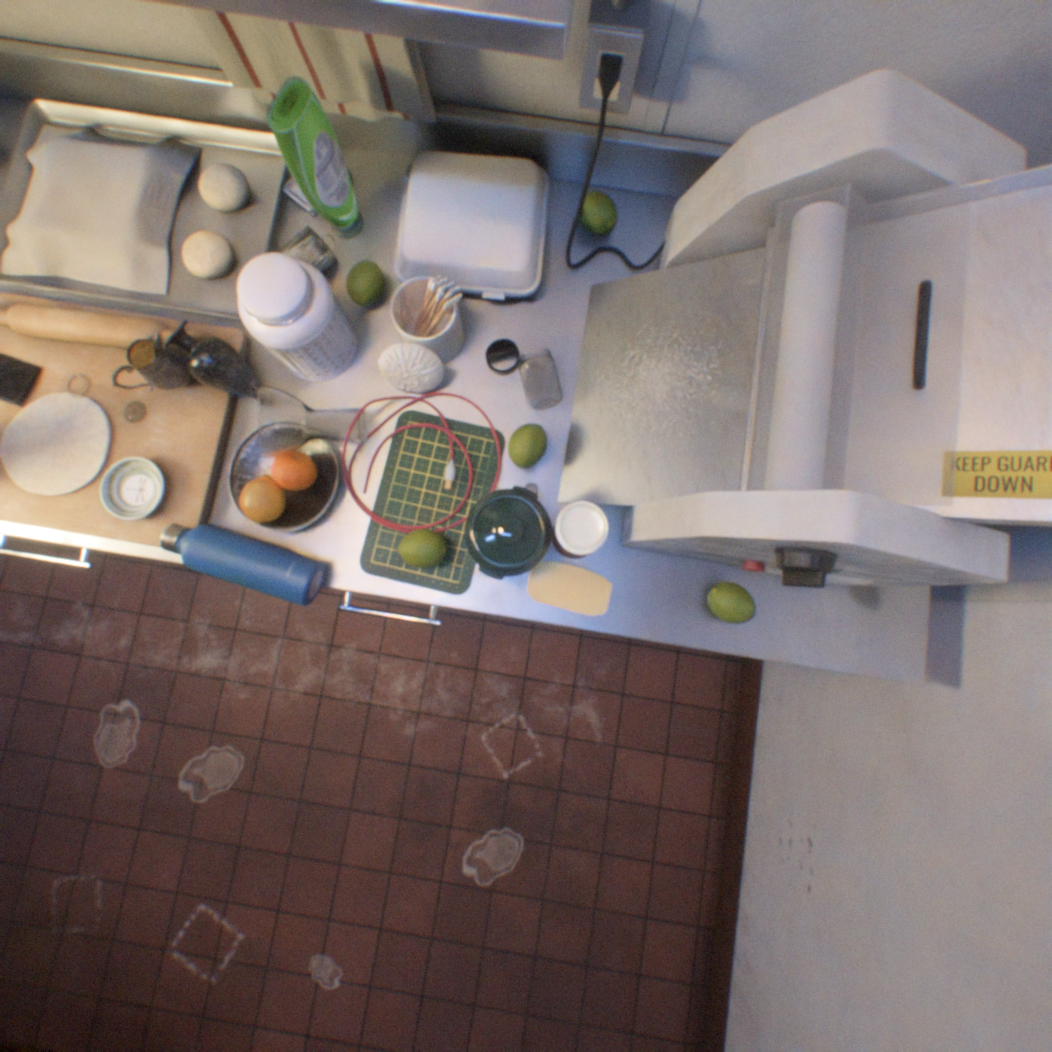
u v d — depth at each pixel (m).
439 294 0.791
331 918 1.644
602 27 0.683
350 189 0.889
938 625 0.946
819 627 0.870
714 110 0.822
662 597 0.876
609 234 0.956
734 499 0.621
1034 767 0.737
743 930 1.462
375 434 0.910
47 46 0.890
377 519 0.884
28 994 1.617
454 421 0.910
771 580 0.879
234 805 1.685
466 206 0.875
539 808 1.685
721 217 0.734
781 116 0.679
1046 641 0.748
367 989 1.619
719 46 0.730
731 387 0.762
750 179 0.690
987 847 0.787
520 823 1.679
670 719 1.719
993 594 0.841
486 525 0.773
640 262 0.950
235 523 0.891
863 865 1.039
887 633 0.869
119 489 0.864
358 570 0.881
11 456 0.872
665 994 1.618
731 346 0.773
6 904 1.649
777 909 1.313
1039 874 0.708
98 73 0.903
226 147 0.976
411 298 0.882
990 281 0.618
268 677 1.735
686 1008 1.613
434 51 0.802
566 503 0.895
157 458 0.880
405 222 0.875
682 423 0.792
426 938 1.637
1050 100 0.730
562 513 0.781
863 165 0.621
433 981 1.622
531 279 0.888
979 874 0.793
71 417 0.880
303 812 1.683
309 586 0.817
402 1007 1.613
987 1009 0.749
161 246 0.929
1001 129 0.780
